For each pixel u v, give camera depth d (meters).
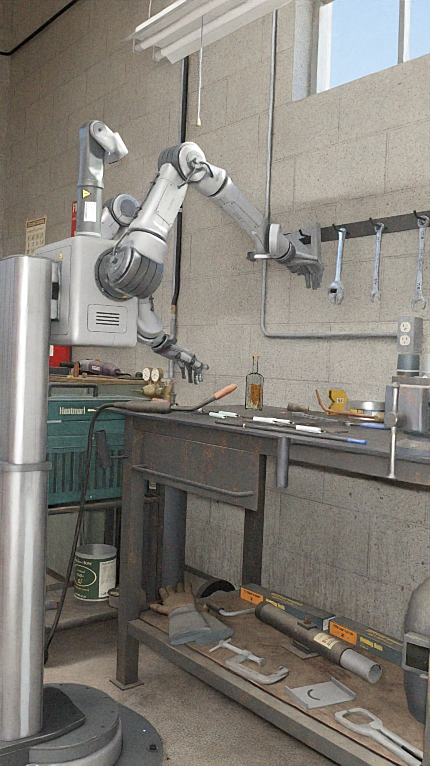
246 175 2.684
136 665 2.123
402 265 2.113
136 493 2.095
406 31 2.241
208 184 1.621
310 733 1.504
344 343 2.288
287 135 2.510
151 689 2.096
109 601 2.448
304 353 2.430
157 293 3.152
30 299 1.496
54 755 1.510
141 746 1.695
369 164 2.216
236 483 1.705
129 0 3.391
